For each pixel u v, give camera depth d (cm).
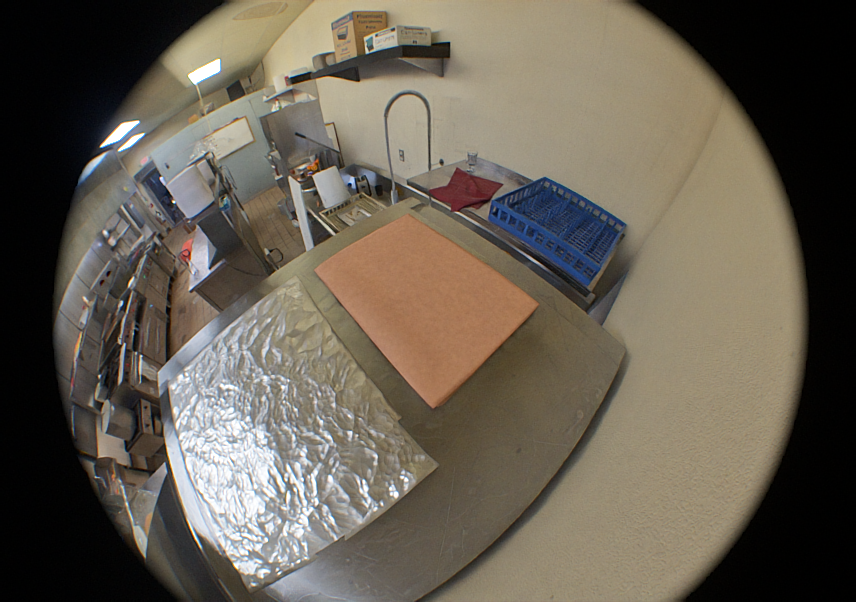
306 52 142.6
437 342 30.1
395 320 31.5
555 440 23.8
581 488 17.3
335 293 34.3
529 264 142.9
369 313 32.0
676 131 38.0
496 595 11.0
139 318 174.4
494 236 152.4
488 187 108.0
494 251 40.9
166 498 15.3
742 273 10.0
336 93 171.4
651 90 34.5
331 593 13.6
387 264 37.9
